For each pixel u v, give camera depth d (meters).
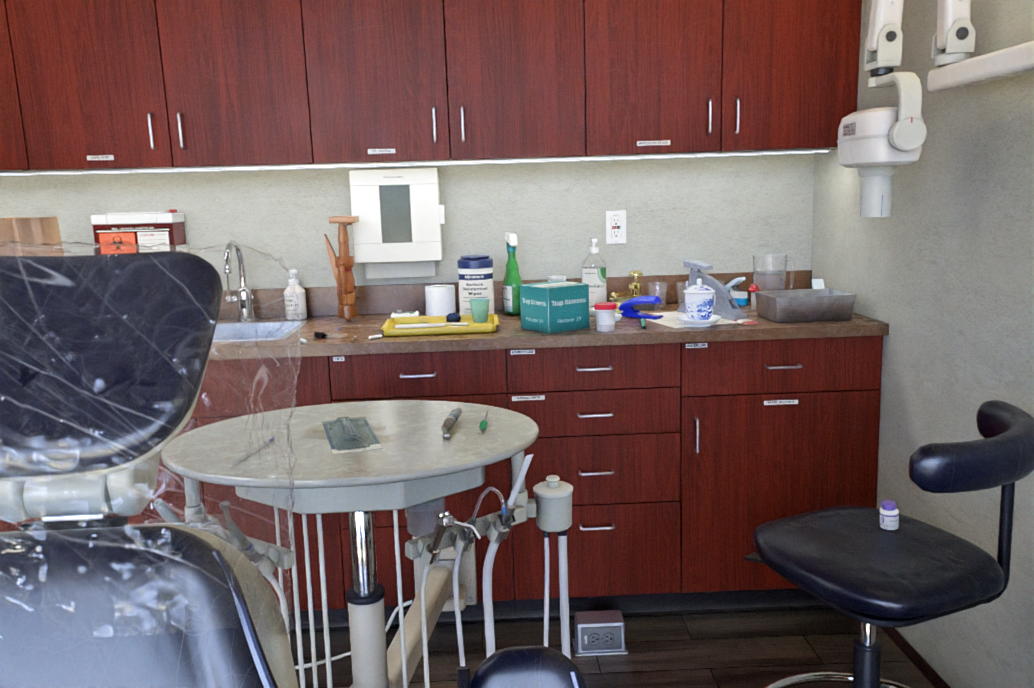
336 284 2.947
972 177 1.990
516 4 2.498
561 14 2.507
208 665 0.517
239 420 1.823
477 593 2.551
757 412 2.486
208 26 2.479
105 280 0.590
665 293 2.978
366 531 1.699
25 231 2.319
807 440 2.506
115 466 0.527
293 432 1.715
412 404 1.912
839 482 2.531
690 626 2.579
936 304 2.166
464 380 2.439
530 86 2.539
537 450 2.482
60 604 0.512
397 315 2.750
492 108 2.545
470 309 2.749
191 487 1.664
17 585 0.514
